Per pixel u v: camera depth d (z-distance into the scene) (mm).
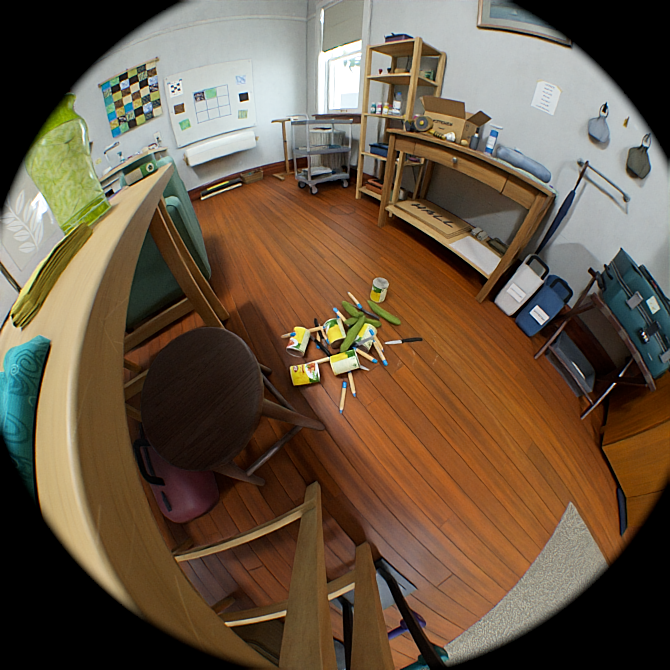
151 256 589
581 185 492
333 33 767
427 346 886
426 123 750
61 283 56
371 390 765
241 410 290
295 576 129
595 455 450
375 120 1378
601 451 447
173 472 368
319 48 1002
